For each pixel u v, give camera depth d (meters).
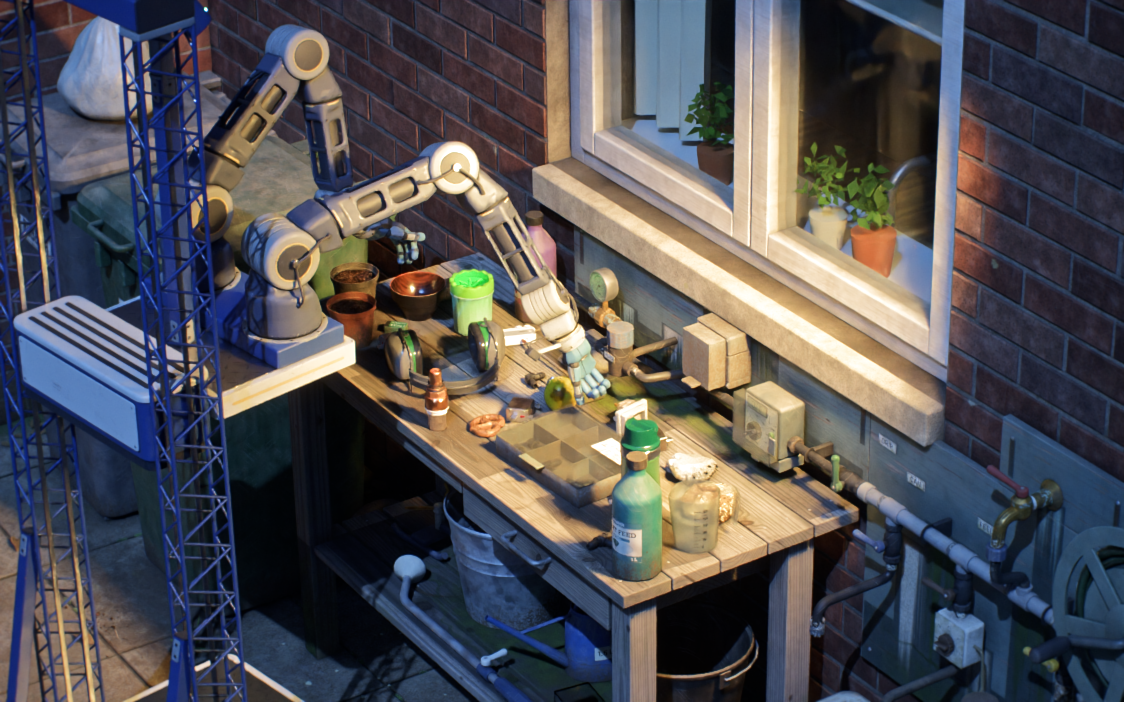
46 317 5.455
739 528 5.417
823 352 5.404
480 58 6.287
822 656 5.763
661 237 5.835
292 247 5.336
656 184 5.910
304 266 5.366
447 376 5.960
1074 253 4.778
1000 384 5.039
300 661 6.558
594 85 6.017
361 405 6.021
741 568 5.504
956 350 5.127
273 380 5.368
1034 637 5.111
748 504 5.494
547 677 5.962
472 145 6.421
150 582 6.856
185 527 6.645
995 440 5.090
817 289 5.545
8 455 7.404
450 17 6.349
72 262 6.732
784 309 5.548
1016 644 5.162
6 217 7.319
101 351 5.330
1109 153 4.628
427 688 6.458
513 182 6.317
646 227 5.877
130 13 4.796
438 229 6.661
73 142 6.707
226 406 5.307
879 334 5.411
